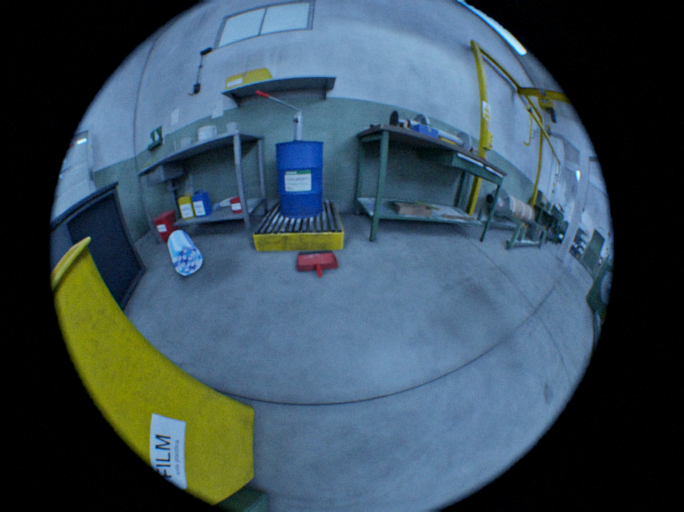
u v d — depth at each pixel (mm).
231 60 667
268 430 284
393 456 196
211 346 520
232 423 195
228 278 900
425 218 1328
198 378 376
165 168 918
